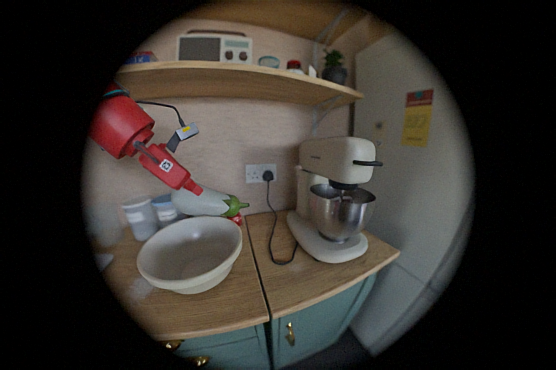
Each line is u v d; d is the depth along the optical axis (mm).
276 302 251
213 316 211
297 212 595
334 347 621
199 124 485
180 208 251
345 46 572
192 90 391
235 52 334
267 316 222
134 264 292
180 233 343
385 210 546
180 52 289
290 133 620
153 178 474
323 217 346
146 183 468
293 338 290
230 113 512
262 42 459
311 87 408
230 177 586
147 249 240
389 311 482
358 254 353
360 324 640
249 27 422
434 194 354
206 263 338
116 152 153
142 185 464
